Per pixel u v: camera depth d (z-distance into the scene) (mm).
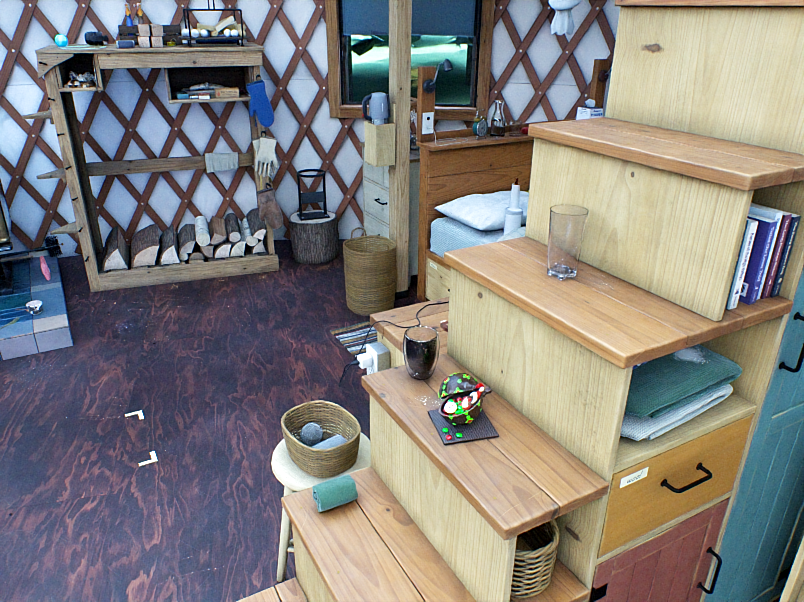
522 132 3811
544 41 4211
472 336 1529
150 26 3715
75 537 2190
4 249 3499
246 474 2488
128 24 3895
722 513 1521
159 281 4168
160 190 4670
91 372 3173
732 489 1501
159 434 2717
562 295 1298
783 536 1784
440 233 3609
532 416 1379
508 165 3829
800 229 1242
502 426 1364
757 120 1273
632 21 1485
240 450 2622
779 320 1316
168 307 3860
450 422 1332
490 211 3420
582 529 1305
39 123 4210
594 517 1264
